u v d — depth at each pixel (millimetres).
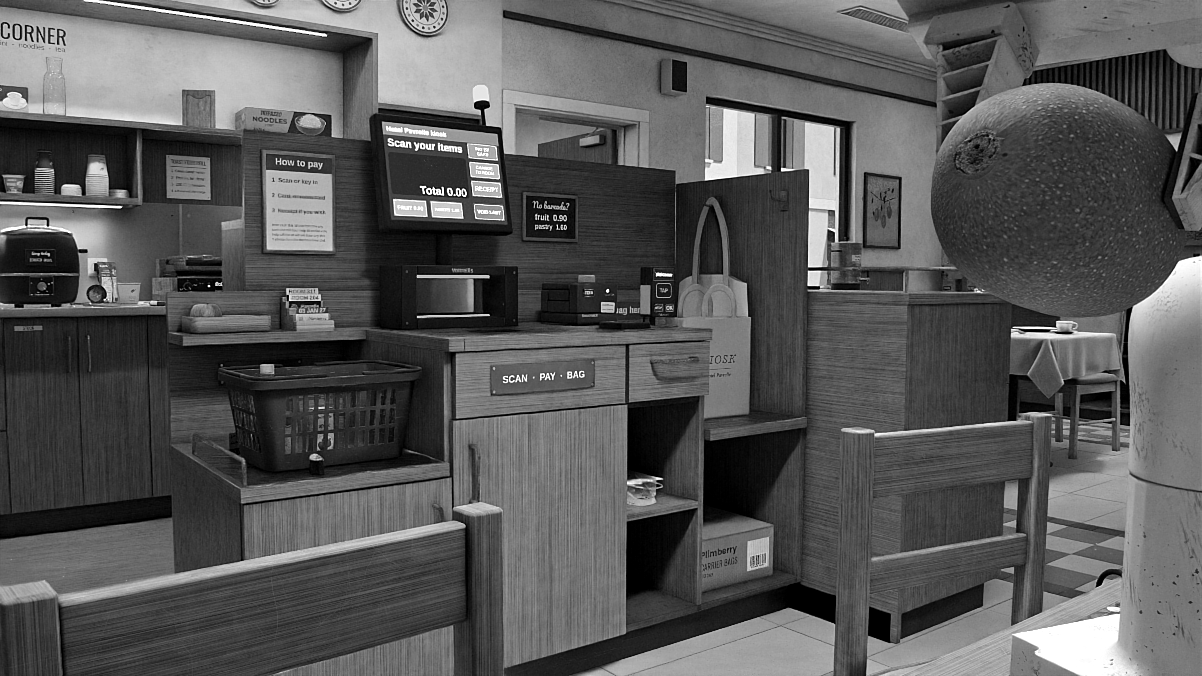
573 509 2310
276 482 1866
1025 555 1446
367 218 2599
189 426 2317
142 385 3871
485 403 2141
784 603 2919
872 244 7743
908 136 7993
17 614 578
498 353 2155
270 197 2423
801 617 2846
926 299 2597
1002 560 1424
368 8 5005
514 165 2879
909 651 2573
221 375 2058
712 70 6557
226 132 4326
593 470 2341
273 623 703
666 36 6285
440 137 2576
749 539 2816
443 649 2109
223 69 4554
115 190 4197
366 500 1977
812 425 2834
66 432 3703
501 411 2168
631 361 2396
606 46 5985
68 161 4162
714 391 2774
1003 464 1408
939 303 2638
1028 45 273
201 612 665
